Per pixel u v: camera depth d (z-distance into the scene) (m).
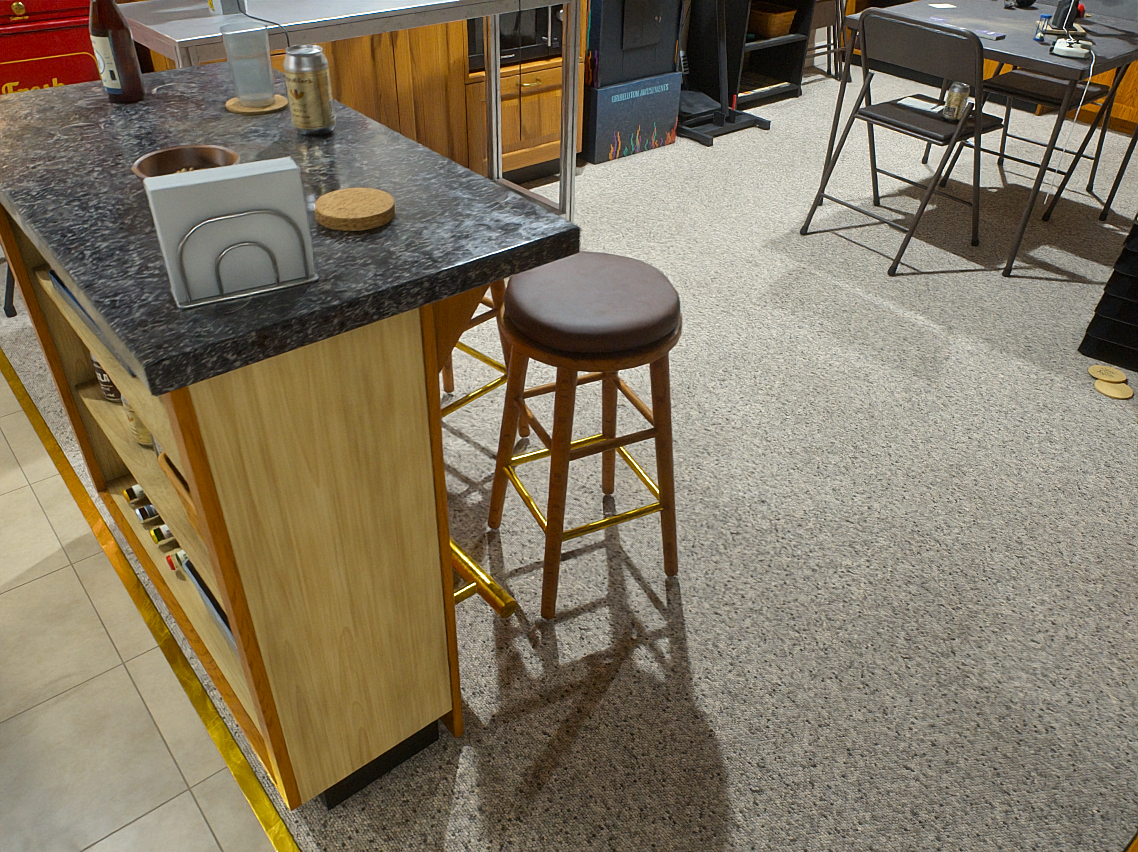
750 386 2.505
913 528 2.046
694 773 1.526
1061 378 2.588
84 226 1.092
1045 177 3.929
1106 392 2.522
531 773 1.517
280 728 1.247
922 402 2.466
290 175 0.924
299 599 1.152
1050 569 1.952
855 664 1.725
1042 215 3.577
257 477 1.016
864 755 1.564
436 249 1.069
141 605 1.788
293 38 2.171
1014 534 2.040
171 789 1.473
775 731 1.599
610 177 3.773
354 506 1.137
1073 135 4.421
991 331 2.800
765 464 2.222
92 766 1.502
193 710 1.597
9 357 2.512
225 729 1.565
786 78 4.809
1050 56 2.777
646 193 3.640
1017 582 1.917
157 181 0.883
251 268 0.956
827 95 4.858
